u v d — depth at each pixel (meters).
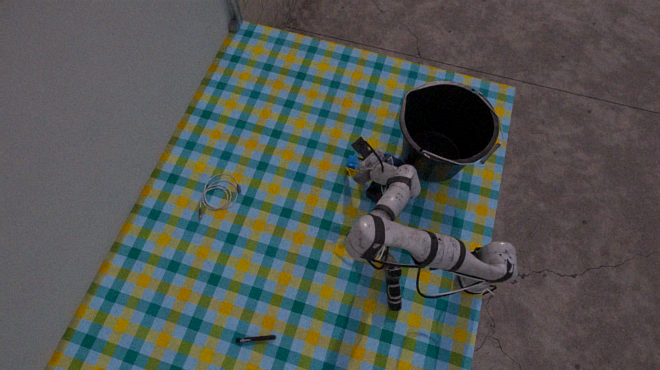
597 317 2.164
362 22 2.999
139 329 1.364
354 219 1.525
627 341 2.117
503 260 1.129
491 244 1.161
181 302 1.400
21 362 1.205
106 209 1.389
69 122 1.126
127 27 1.241
